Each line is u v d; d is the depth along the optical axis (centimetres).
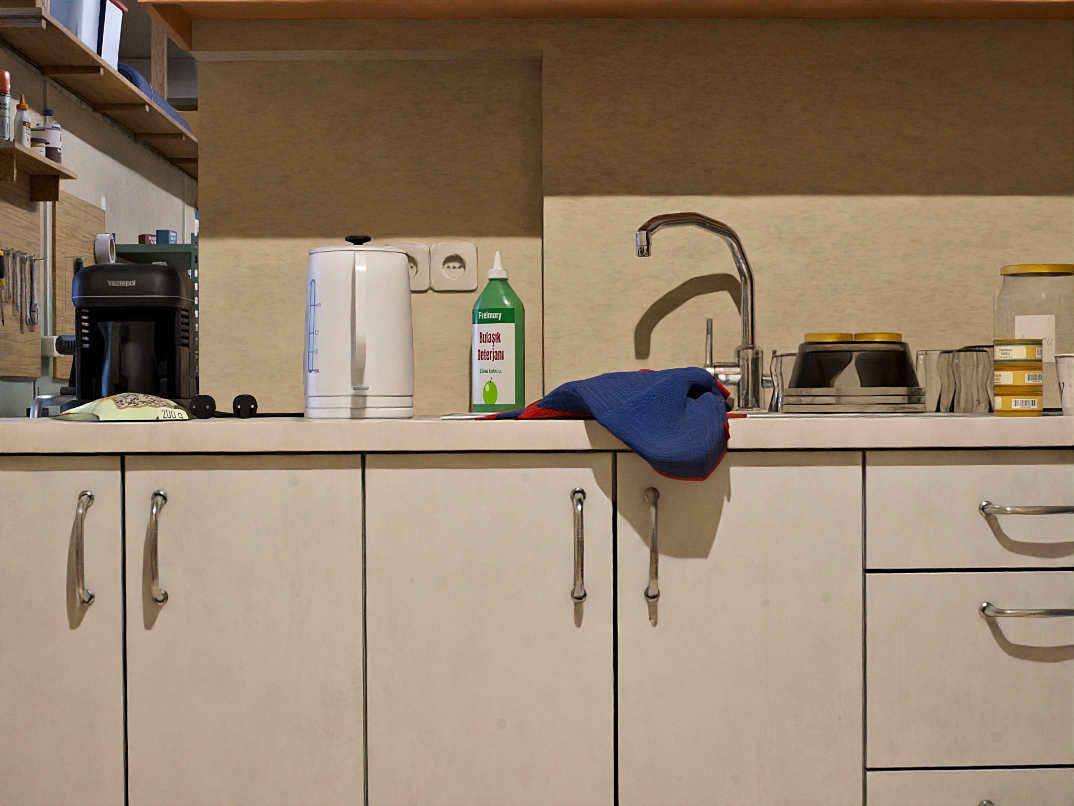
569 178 295.6
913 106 296.6
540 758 233.8
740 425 232.1
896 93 296.6
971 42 296.8
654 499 230.9
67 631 232.7
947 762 234.8
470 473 233.5
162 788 232.9
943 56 296.7
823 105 296.4
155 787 232.9
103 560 232.7
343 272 255.8
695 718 234.2
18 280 536.9
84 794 232.8
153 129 699.8
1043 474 234.9
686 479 228.8
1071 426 232.9
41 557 232.6
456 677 233.6
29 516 232.5
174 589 232.9
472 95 304.3
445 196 304.3
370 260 256.3
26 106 516.0
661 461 225.0
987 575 234.8
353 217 304.0
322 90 303.8
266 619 233.1
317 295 257.7
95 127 645.6
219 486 233.0
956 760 234.8
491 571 233.6
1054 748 235.0
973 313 296.9
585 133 295.7
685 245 296.0
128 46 951.1
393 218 304.1
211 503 232.9
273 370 303.9
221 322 303.7
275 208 303.8
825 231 296.4
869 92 296.5
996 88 296.9
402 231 304.2
